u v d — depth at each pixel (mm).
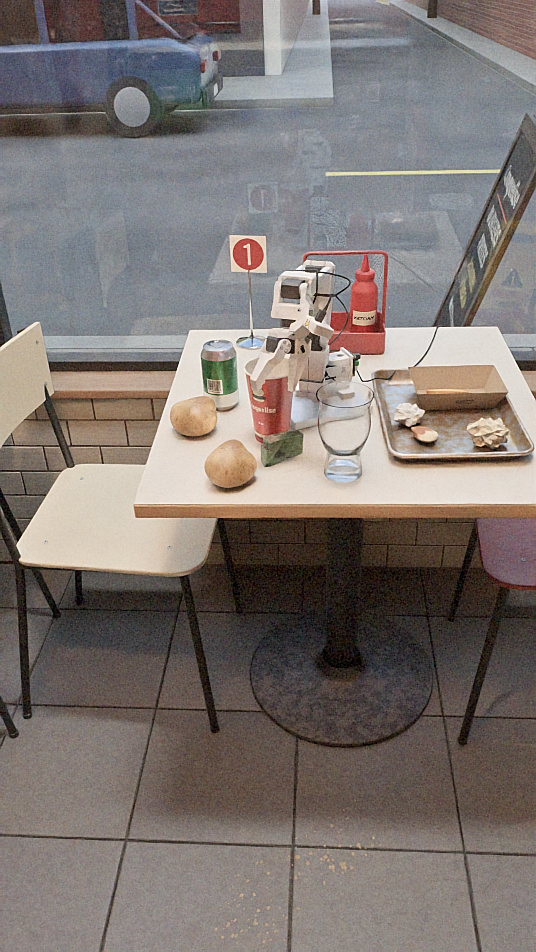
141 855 1526
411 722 1762
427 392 1492
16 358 1637
